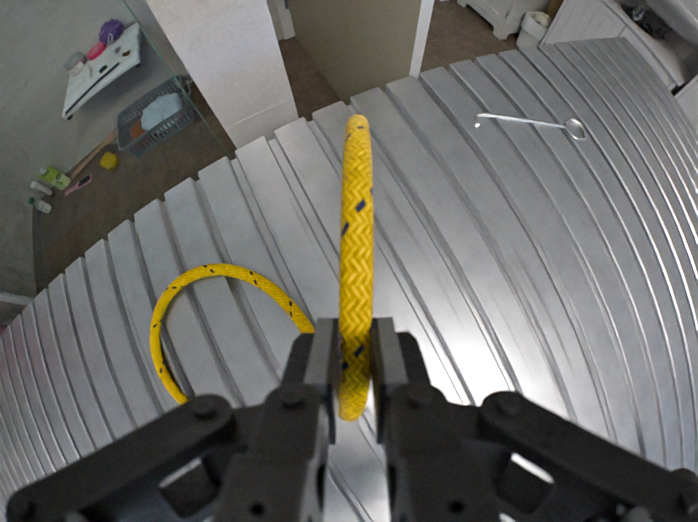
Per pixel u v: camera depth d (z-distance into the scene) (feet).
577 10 2.476
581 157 0.906
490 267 0.823
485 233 0.873
